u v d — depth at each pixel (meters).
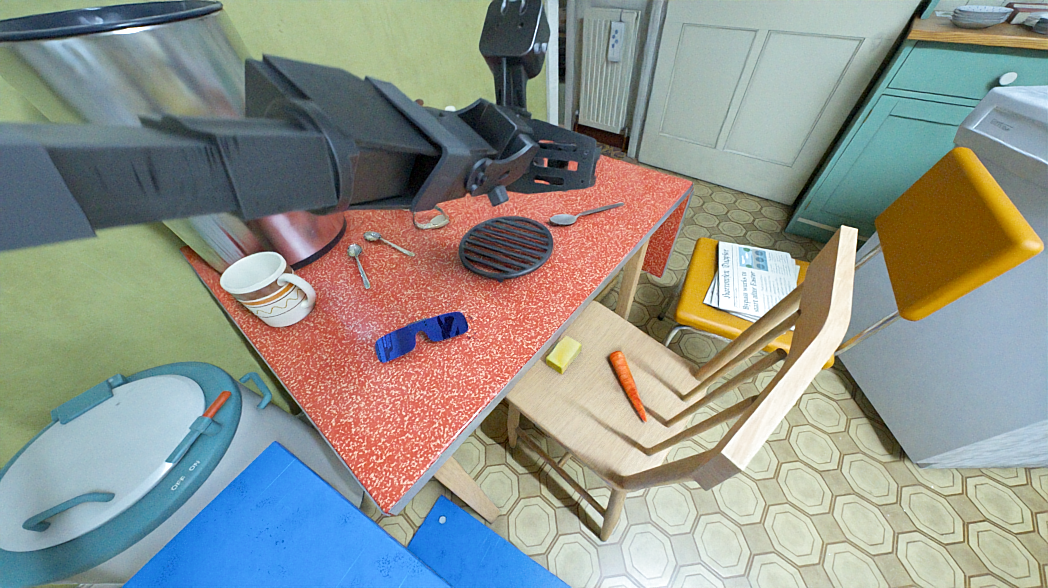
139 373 0.650
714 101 1.877
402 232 0.668
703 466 0.289
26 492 0.494
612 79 2.194
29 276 0.555
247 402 0.649
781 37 1.554
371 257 0.619
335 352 0.478
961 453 0.888
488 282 0.563
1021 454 0.896
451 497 1.006
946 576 0.846
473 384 0.436
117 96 0.371
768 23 1.544
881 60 1.401
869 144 1.387
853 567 0.864
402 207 0.184
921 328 0.932
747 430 0.267
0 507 0.483
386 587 0.291
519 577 0.865
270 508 0.335
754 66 1.668
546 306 0.522
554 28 1.185
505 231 0.658
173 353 0.758
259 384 0.693
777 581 0.851
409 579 0.294
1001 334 0.766
